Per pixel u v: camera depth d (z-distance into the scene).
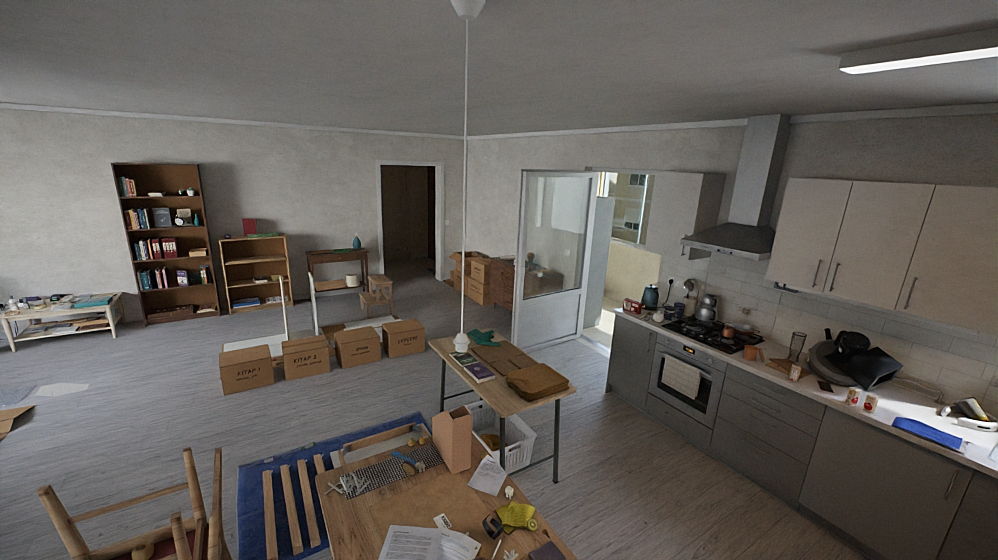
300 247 6.081
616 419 3.599
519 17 1.142
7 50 1.799
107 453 2.971
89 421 3.308
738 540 2.468
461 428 1.864
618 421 3.572
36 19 1.332
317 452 3.056
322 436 3.238
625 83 1.998
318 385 3.949
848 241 2.466
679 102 2.512
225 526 2.430
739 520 2.609
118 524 2.416
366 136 6.176
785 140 2.930
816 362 2.634
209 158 5.240
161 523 2.433
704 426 3.133
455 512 1.702
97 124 4.626
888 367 2.336
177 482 2.737
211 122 5.148
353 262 6.555
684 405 3.264
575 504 2.684
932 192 2.143
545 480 2.877
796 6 0.993
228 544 2.320
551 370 2.764
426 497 1.771
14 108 4.238
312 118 4.646
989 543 1.925
